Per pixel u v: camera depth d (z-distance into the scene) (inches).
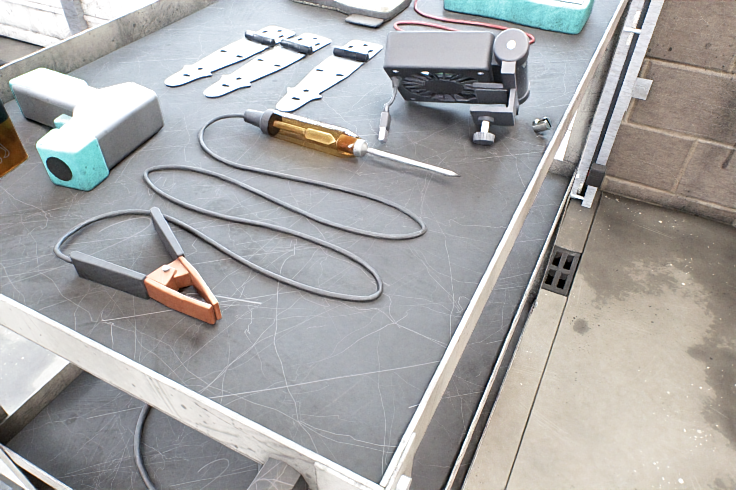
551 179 42.90
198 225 16.00
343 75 23.14
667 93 63.94
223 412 10.18
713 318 58.46
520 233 38.13
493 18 28.26
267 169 18.12
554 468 46.20
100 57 24.47
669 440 48.14
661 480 45.52
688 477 45.72
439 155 18.81
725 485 45.25
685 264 64.52
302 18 28.06
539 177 16.37
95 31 23.85
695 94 62.66
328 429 11.28
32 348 54.90
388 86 22.57
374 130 20.00
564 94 22.17
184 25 27.24
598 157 67.59
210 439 26.70
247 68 23.49
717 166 66.20
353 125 20.25
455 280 14.44
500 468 46.16
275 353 12.67
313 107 21.22
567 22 26.38
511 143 19.41
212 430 10.98
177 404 11.01
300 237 15.57
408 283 14.34
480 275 14.58
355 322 13.36
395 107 21.27
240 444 10.73
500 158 18.71
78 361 12.28
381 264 14.86
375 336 13.05
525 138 19.67
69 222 16.05
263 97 21.79
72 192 17.12
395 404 11.71
